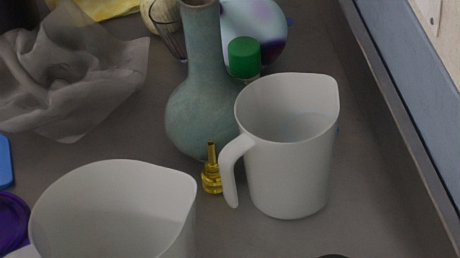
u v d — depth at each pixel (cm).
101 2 139.6
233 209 108.9
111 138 118.3
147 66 129.1
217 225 107.1
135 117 121.2
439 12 90.3
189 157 115.5
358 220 107.3
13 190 111.7
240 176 112.9
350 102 122.8
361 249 104.1
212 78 106.4
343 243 104.8
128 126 119.9
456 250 91.3
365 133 118.3
